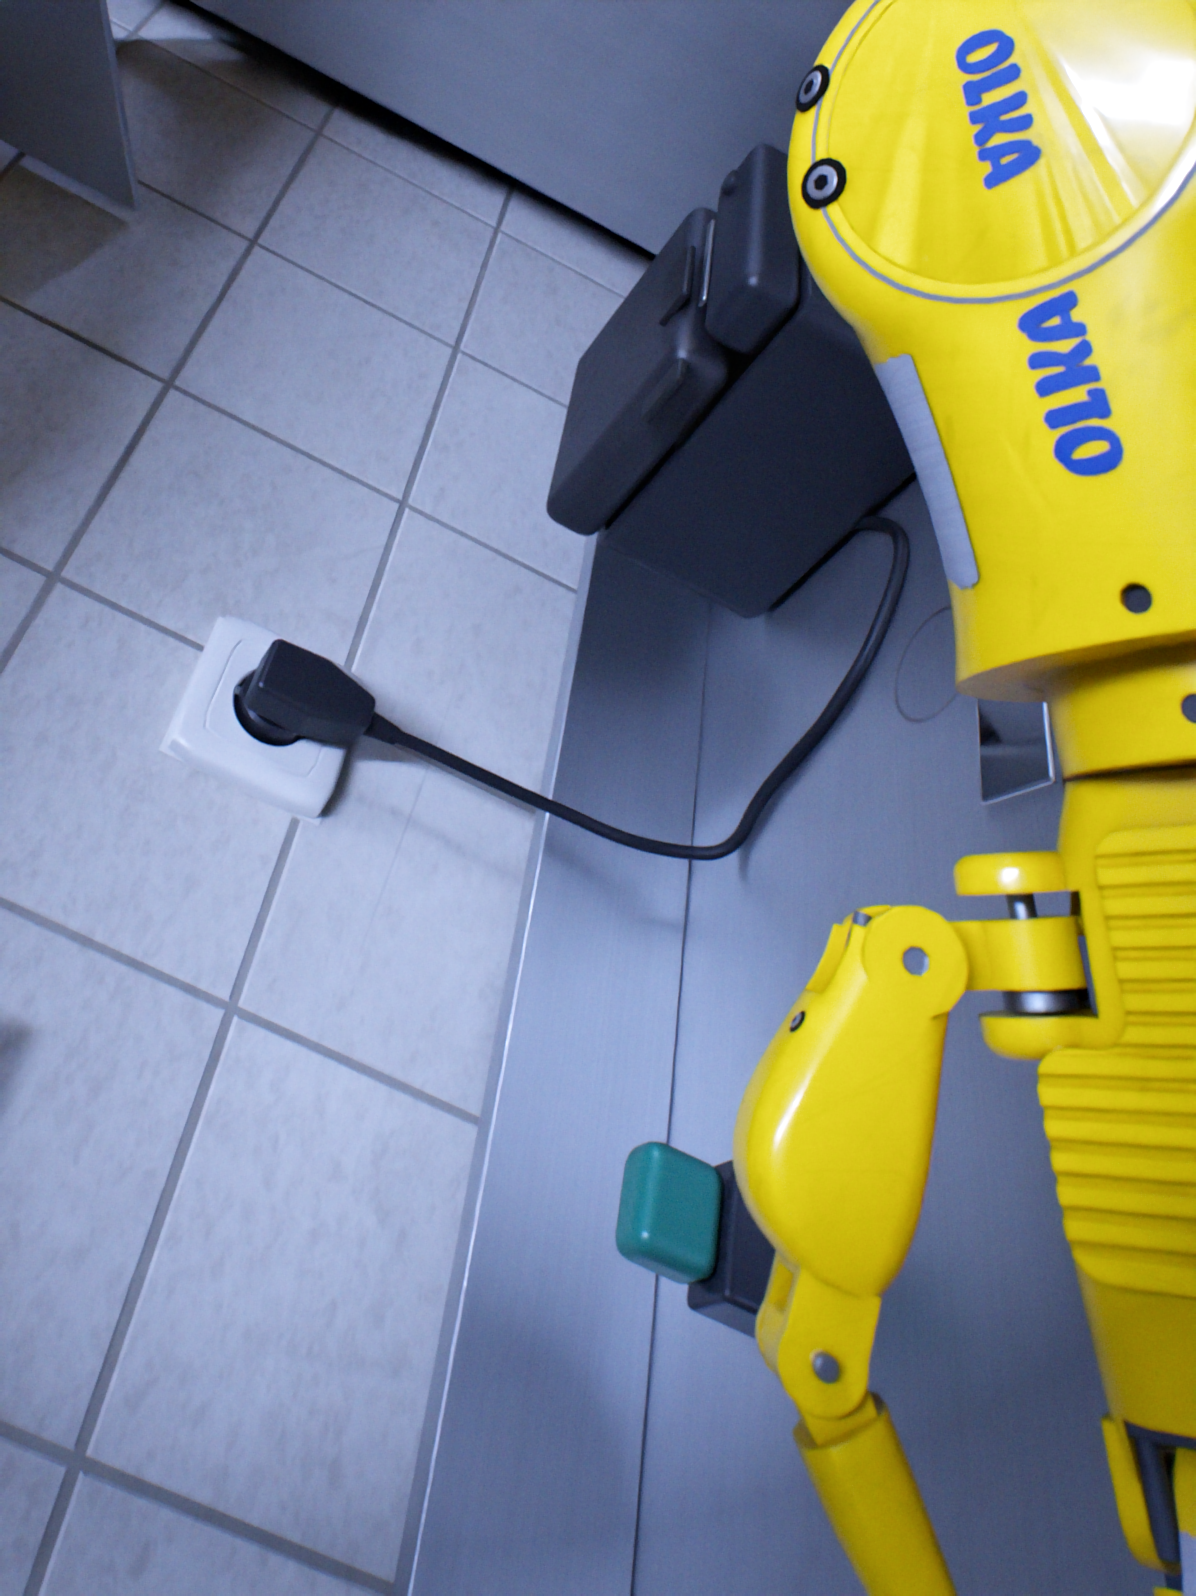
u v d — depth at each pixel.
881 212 0.207
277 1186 0.517
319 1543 0.450
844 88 0.217
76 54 0.785
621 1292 0.523
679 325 0.652
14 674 0.611
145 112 0.929
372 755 0.663
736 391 0.638
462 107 0.976
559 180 0.994
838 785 0.585
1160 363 0.177
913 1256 0.417
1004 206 0.193
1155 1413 0.178
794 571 0.697
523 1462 0.471
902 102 0.209
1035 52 0.196
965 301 0.194
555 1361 0.497
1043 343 0.186
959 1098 0.431
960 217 0.198
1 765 0.581
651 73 0.929
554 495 0.712
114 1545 0.428
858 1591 0.377
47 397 0.726
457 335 0.911
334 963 0.585
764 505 0.675
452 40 0.946
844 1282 0.183
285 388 0.808
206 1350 0.472
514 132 0.979
